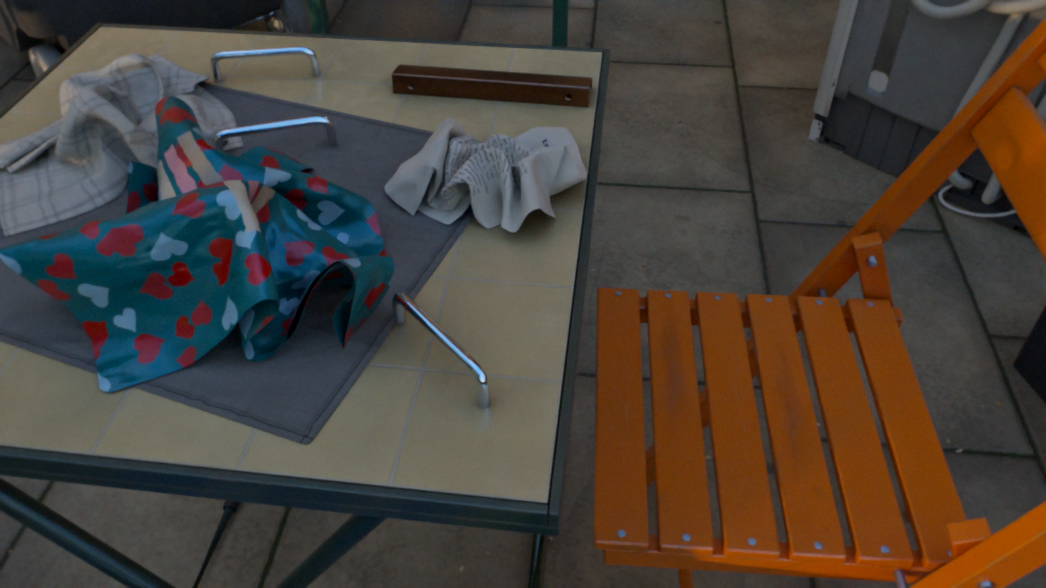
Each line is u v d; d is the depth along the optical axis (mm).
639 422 883
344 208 680
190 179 613
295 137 817
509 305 644
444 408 571
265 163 741
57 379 593
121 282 584
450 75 864
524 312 638
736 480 829
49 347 614
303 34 978
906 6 1778
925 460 844
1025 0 1562
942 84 1799
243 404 573
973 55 1724
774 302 1014
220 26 2264
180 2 2146
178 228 573
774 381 922
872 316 995
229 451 546
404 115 847
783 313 1000
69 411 571
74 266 573
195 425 562
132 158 769
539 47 950
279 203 634
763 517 799
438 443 549
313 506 537
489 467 535
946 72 1781
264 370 596
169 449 548
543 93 853
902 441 862
